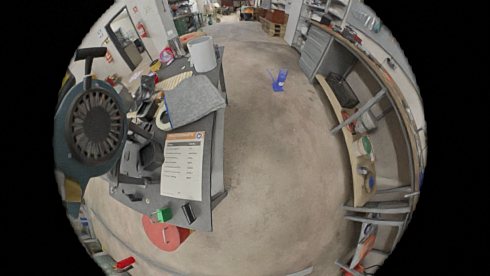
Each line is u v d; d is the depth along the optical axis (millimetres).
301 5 710
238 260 594
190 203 256
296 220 717
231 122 1047
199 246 642
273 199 798
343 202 716
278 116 1067
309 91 1220
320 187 805
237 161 916
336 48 637
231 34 2102
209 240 671
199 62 388
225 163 912
